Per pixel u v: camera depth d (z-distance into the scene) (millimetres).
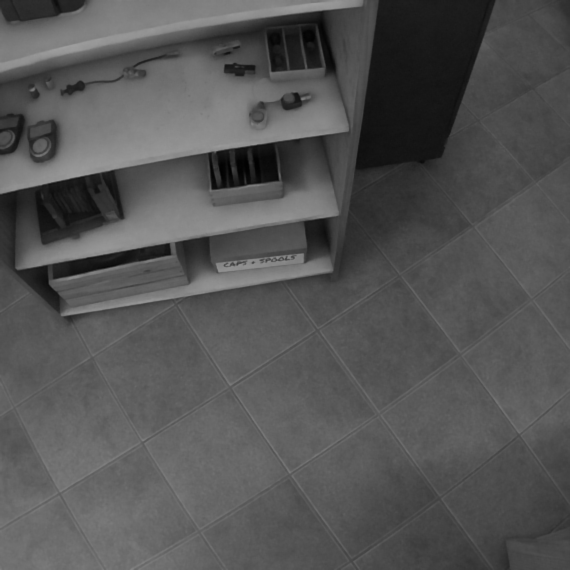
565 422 1733
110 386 1794
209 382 1798
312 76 1198
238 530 1643
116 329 1857
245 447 1729
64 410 1767
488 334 1840
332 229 1680
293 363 1816
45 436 1737
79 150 1153
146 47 1239
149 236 1481
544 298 1876
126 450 1726
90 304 1783
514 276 1905
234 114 1175
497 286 1893
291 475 1701
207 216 1498
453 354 1818
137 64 1224
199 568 1602
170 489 1687
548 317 1854
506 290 1888
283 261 1788
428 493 1672
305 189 1521
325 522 1650
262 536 1637
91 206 1434
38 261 1462
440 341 1833
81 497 1673
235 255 1709
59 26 839
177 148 1149
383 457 1713
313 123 1165
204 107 1182
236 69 1192
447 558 1601
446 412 1756
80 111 1188
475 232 1960
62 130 1172
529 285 1893
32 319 1870
